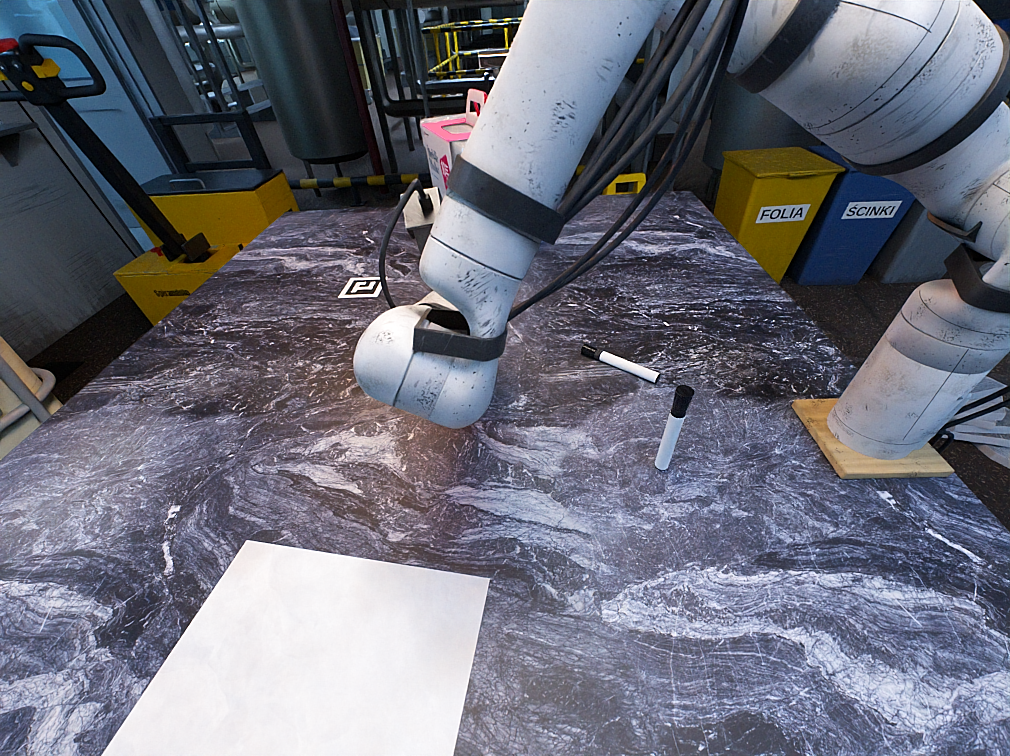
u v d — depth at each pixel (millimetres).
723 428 570
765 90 286
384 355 271
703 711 346
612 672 370
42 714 369
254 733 351
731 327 740
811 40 253
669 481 512
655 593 417
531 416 606
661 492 501
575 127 227
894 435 475
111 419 650
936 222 381
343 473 548
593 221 1132
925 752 320
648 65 222
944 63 246
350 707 361
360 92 3239
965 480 1349
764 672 364
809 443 543
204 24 3045
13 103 2109
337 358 735
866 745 325
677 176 3777
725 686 358
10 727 364
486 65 1028
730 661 371
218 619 421
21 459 597
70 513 525
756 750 327
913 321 417
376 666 383
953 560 425
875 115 269
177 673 387
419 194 404
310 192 4017
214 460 576
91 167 3222
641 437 566
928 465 493
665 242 1011
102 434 626
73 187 2376
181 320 861
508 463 545
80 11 2573
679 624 395
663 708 349
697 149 4399
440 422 300
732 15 228
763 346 696
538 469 536
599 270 924
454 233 247
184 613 427
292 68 3156
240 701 368
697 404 606
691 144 288
